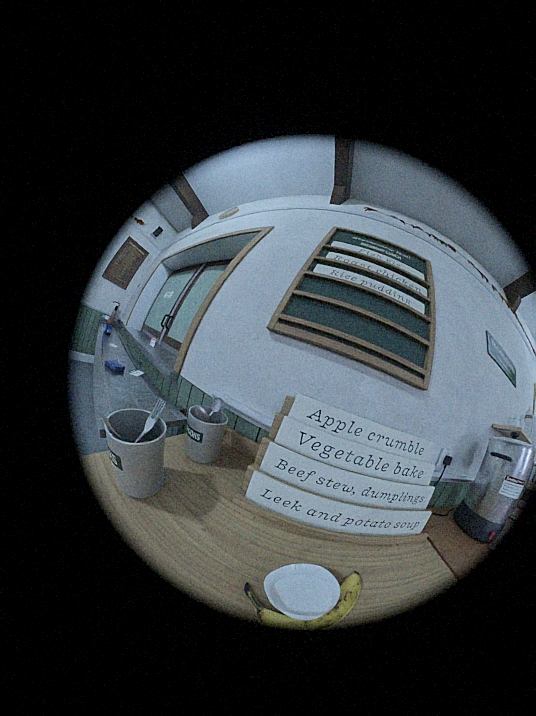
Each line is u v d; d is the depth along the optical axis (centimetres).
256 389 42.9
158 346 71.8
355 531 18.5
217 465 27.0
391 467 27.4
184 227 81.1
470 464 32.8
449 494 31.9
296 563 10.4
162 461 12.6
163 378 46.8
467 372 37.6
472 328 38.9
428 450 30.7
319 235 49.2
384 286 41.0
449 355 39.1
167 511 8.4
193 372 45.7
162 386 46.4
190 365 46.2
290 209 56.2
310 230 50.3
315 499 21.1
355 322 41.6
